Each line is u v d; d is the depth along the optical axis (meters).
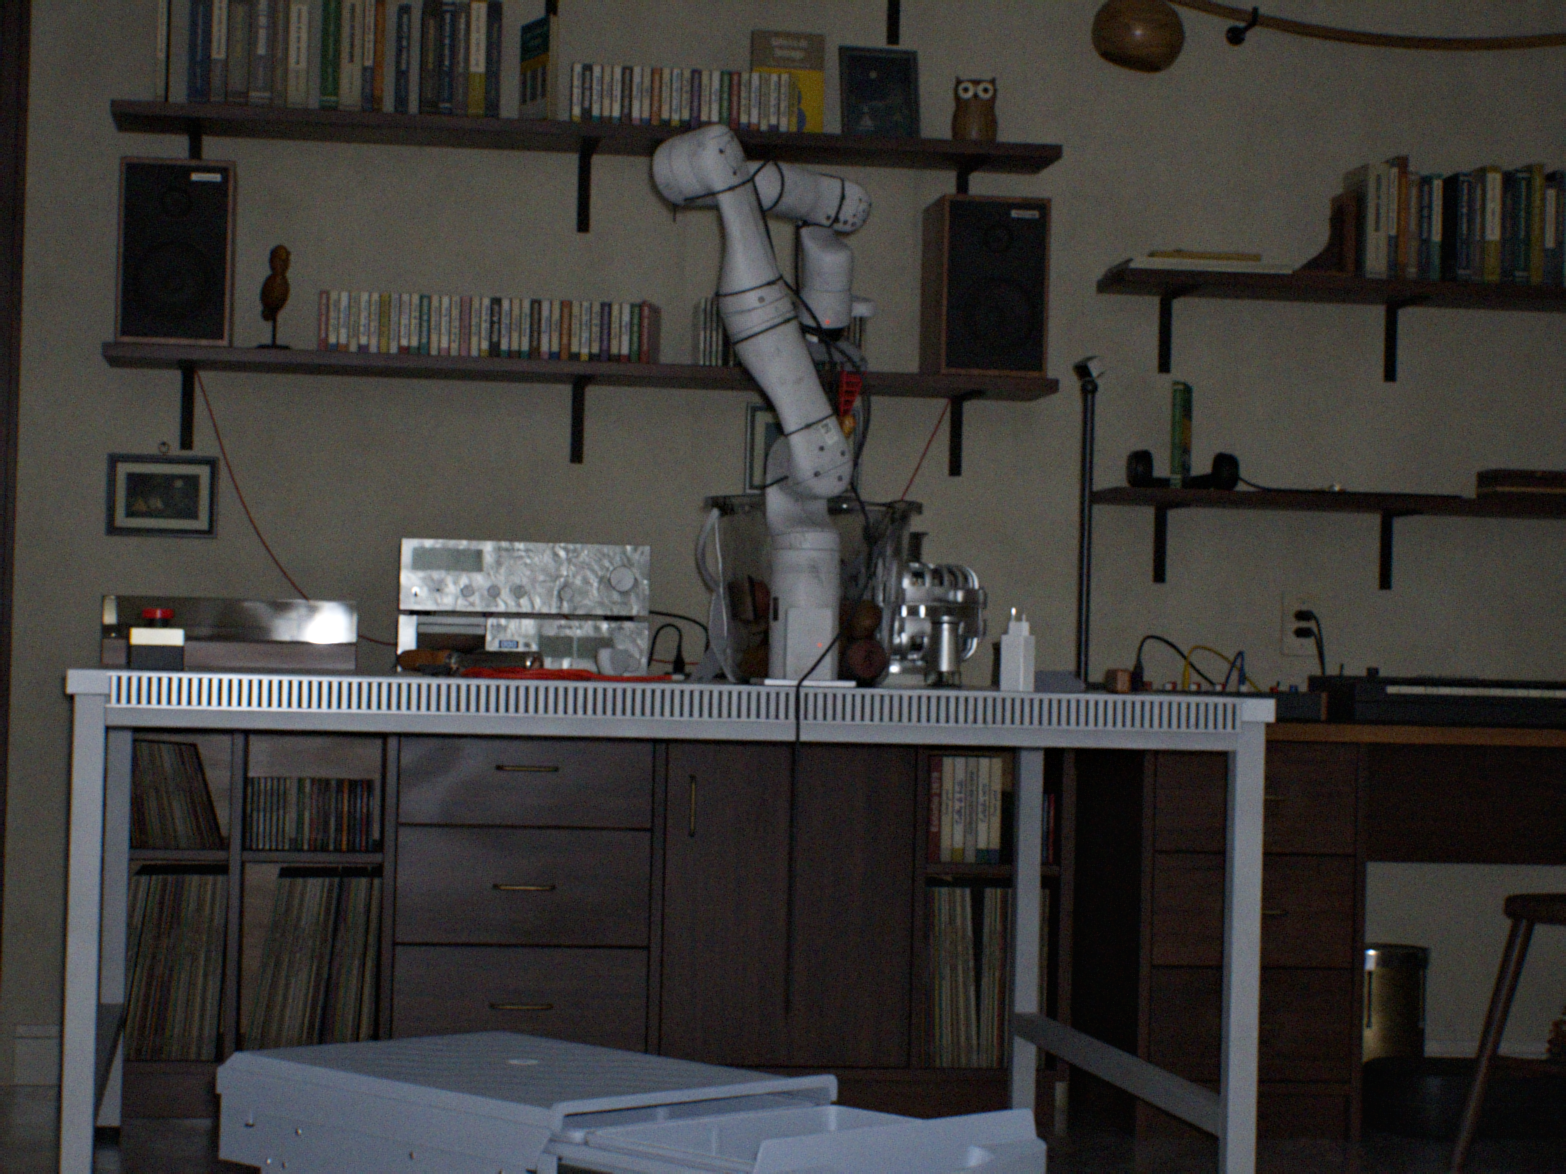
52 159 6.145
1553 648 6.518
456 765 5.768
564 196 6.272
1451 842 6.445
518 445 6.252
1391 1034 6.181
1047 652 6.382
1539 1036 6.501
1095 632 6.395
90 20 6.159
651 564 6.282
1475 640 6.497
